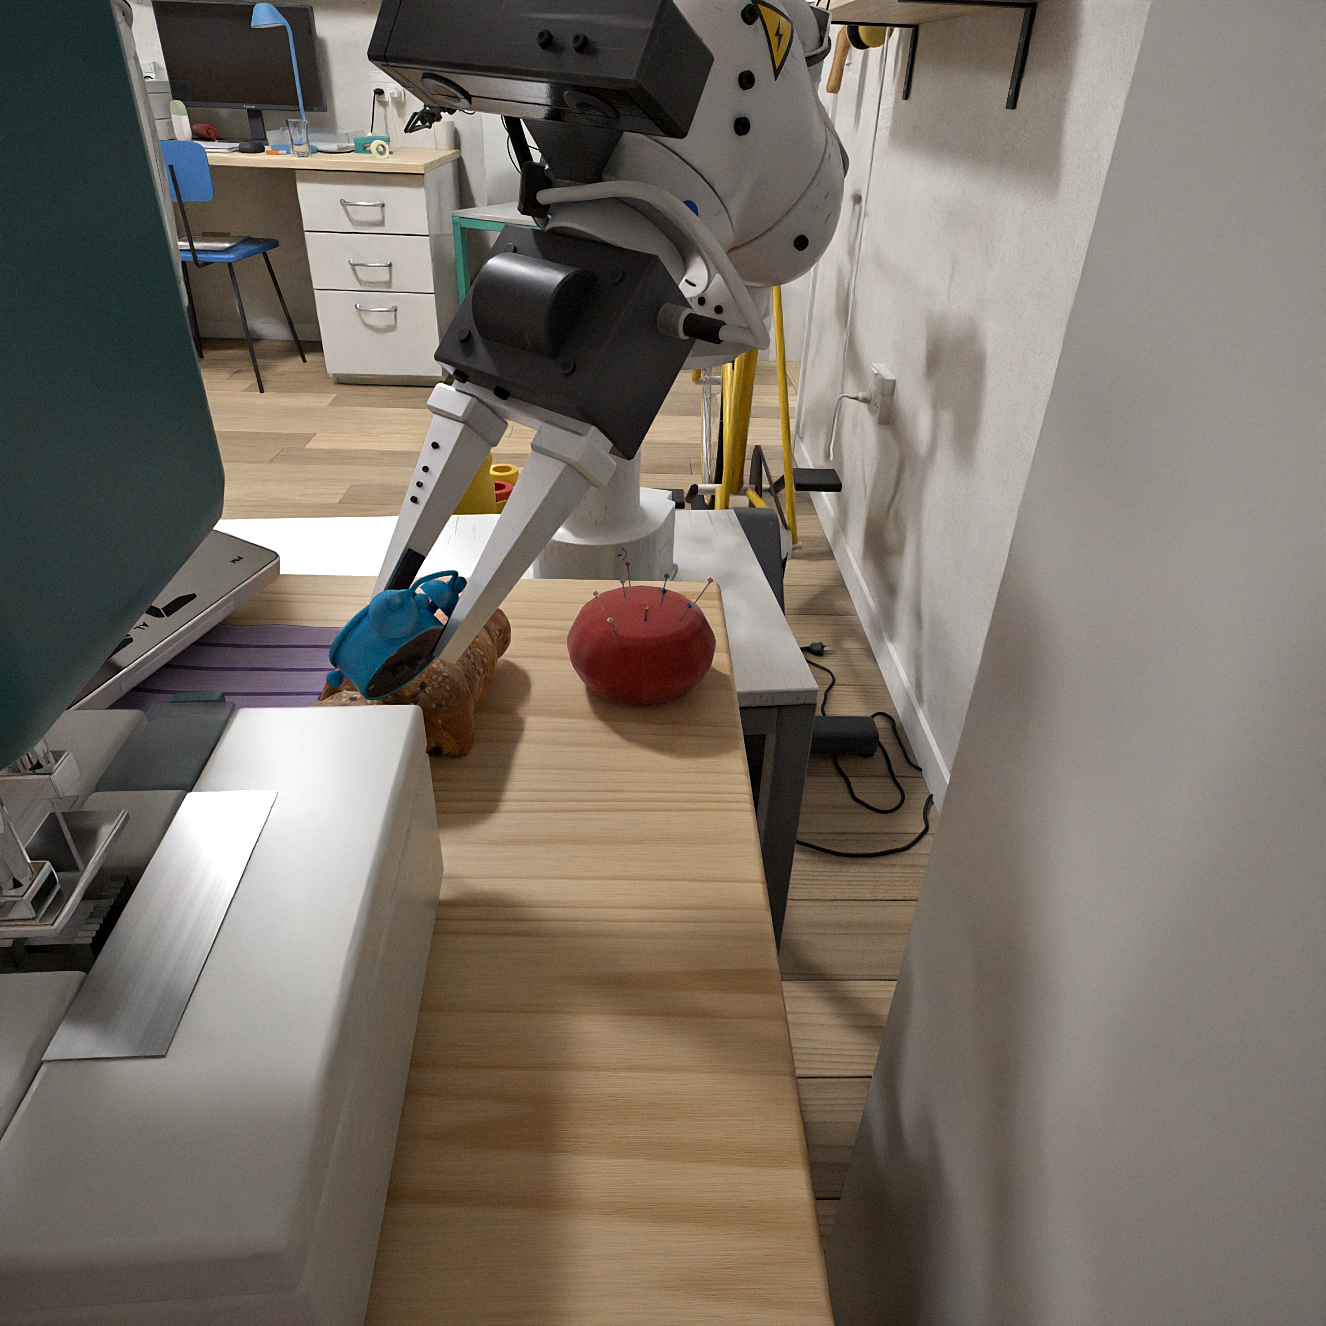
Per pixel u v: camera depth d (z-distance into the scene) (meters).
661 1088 0.283
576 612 0.531
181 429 0.194
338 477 2.621
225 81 3.273
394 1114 0.256
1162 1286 0.152
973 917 0.238
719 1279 0.239
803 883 1.358
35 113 0.144
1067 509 0.190
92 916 0.226
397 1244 0.243
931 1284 0.265
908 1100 0.289
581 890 0.351
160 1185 0.172
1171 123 0.155
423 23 0.303
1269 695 0.129
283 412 3.087
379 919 0.240
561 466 0.335
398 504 2.476
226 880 0.236
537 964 0.321
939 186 1.578
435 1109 0.275
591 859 0.365
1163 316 0.156
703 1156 0.266
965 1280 0.239
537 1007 0.306
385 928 0.250
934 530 1.574
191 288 3.777
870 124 2.057
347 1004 0.209
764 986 0.317
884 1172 0.315
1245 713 0.134
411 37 0.305
